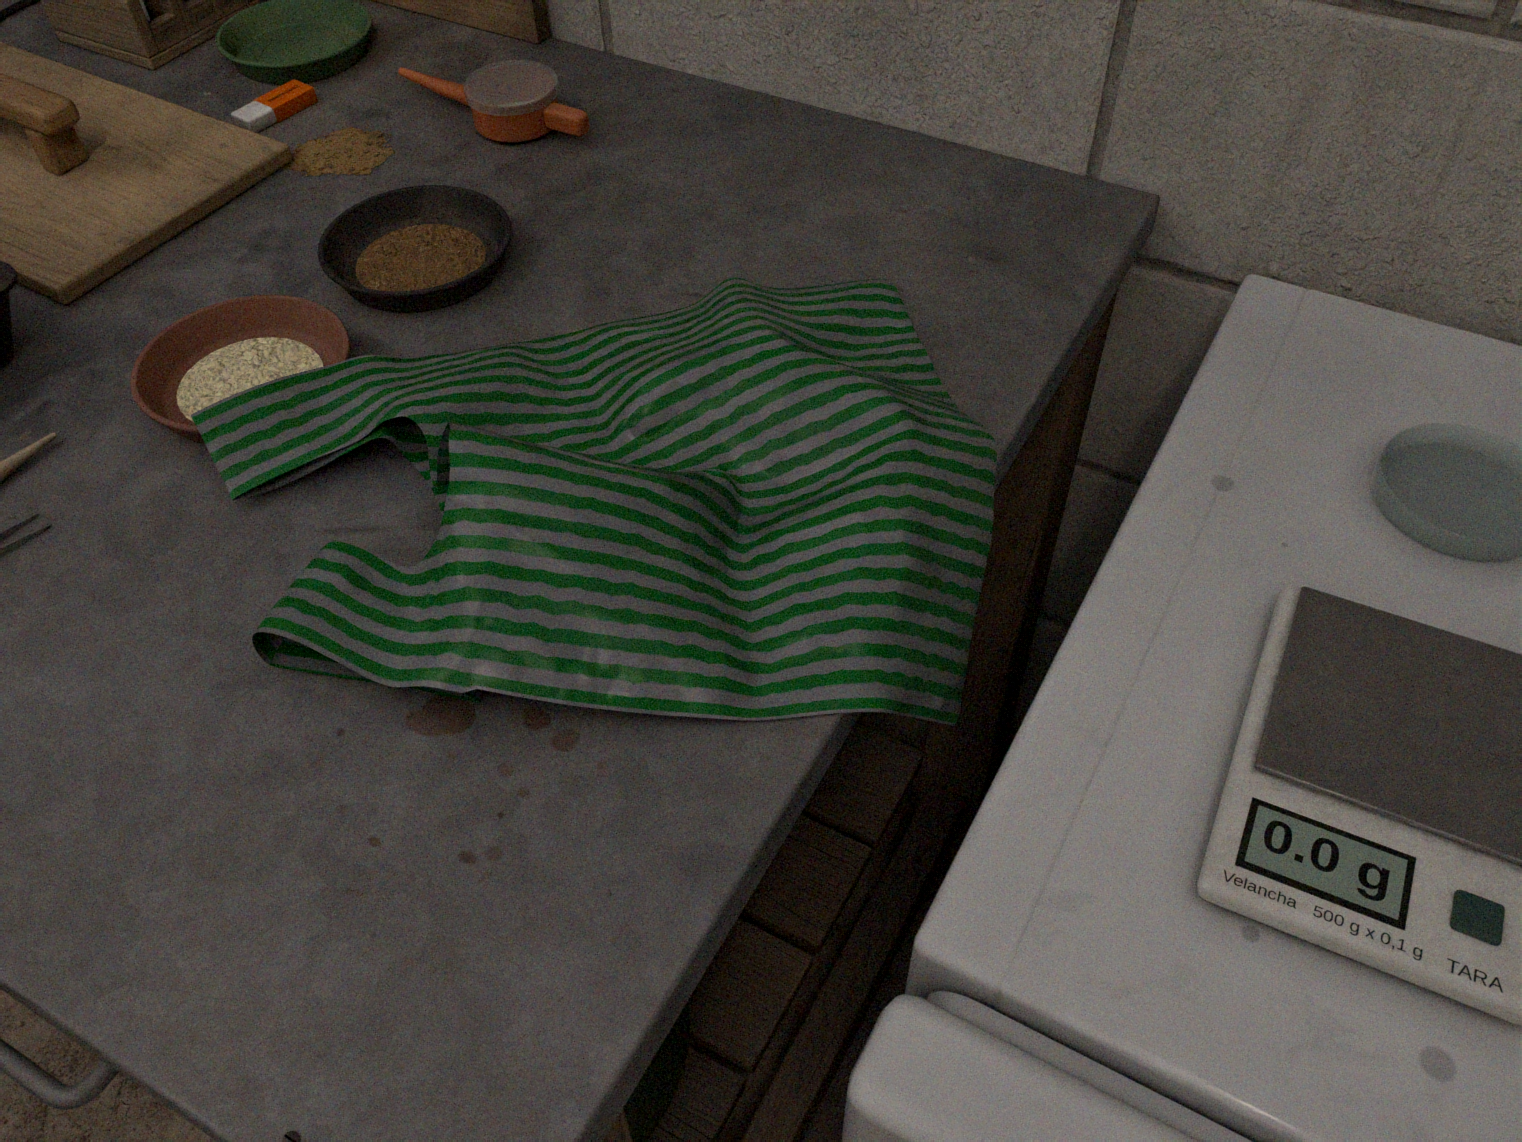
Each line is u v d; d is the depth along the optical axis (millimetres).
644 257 790
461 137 892
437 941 487
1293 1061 459
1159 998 476
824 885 1205
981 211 816
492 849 513
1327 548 627
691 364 669
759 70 924
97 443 683
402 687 569
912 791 1513
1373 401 700
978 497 638
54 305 768
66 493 658
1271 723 530
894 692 567
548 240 804
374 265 778
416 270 777
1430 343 733
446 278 770
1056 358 715
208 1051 460
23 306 768
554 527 558
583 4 964
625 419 668
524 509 558
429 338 739
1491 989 458
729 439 660
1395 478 659
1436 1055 460
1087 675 578
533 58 970
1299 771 514
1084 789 538
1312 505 647
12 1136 1266
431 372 684
